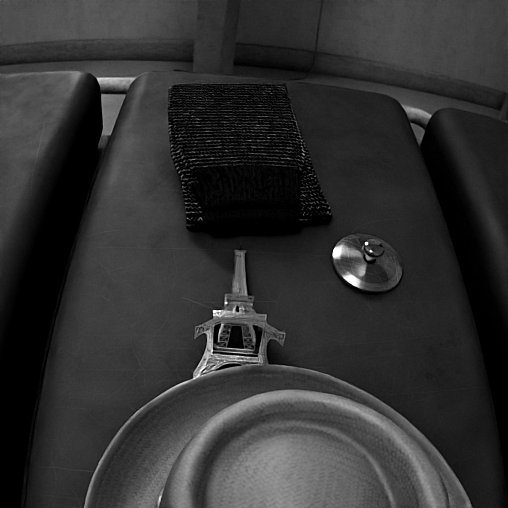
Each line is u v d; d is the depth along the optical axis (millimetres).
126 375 375
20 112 570
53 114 571
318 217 489
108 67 1913
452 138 655
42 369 503
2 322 403
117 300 417
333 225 501
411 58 1967
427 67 1995
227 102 572
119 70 1902
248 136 534
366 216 515
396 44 1920
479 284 546
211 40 1386
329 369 400
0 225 451
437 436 370
